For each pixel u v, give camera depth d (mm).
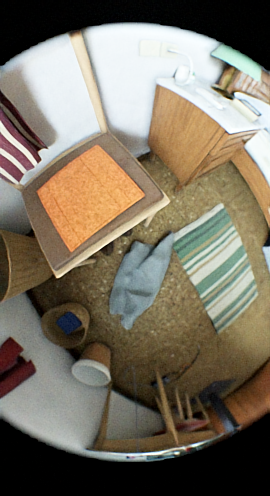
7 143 149
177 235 788
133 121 458
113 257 779
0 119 85
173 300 762
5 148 157
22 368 233
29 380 266
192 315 754
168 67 174
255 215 802
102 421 251
